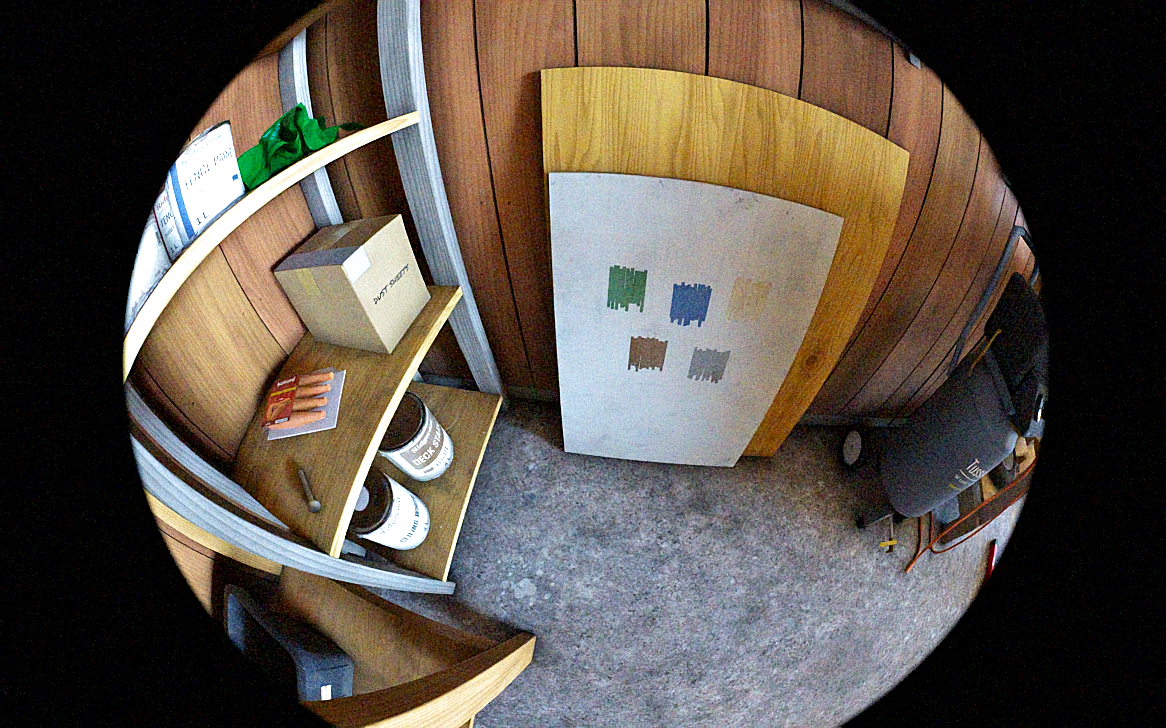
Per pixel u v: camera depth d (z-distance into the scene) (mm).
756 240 467
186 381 243
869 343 635
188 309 237
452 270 614
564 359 701
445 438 787
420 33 249
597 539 765
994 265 294
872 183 339
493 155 471
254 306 414
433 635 366
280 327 498
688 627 583
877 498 730
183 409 231
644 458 900
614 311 605
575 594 665
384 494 558
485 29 273
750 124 346
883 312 554
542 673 506
